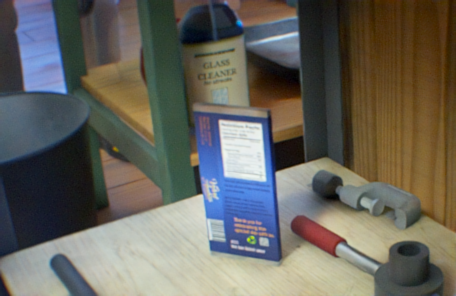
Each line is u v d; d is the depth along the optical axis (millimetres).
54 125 1144
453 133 905
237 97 1143
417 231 908
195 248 893
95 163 1508
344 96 1073
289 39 1560
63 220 1011
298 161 1512
